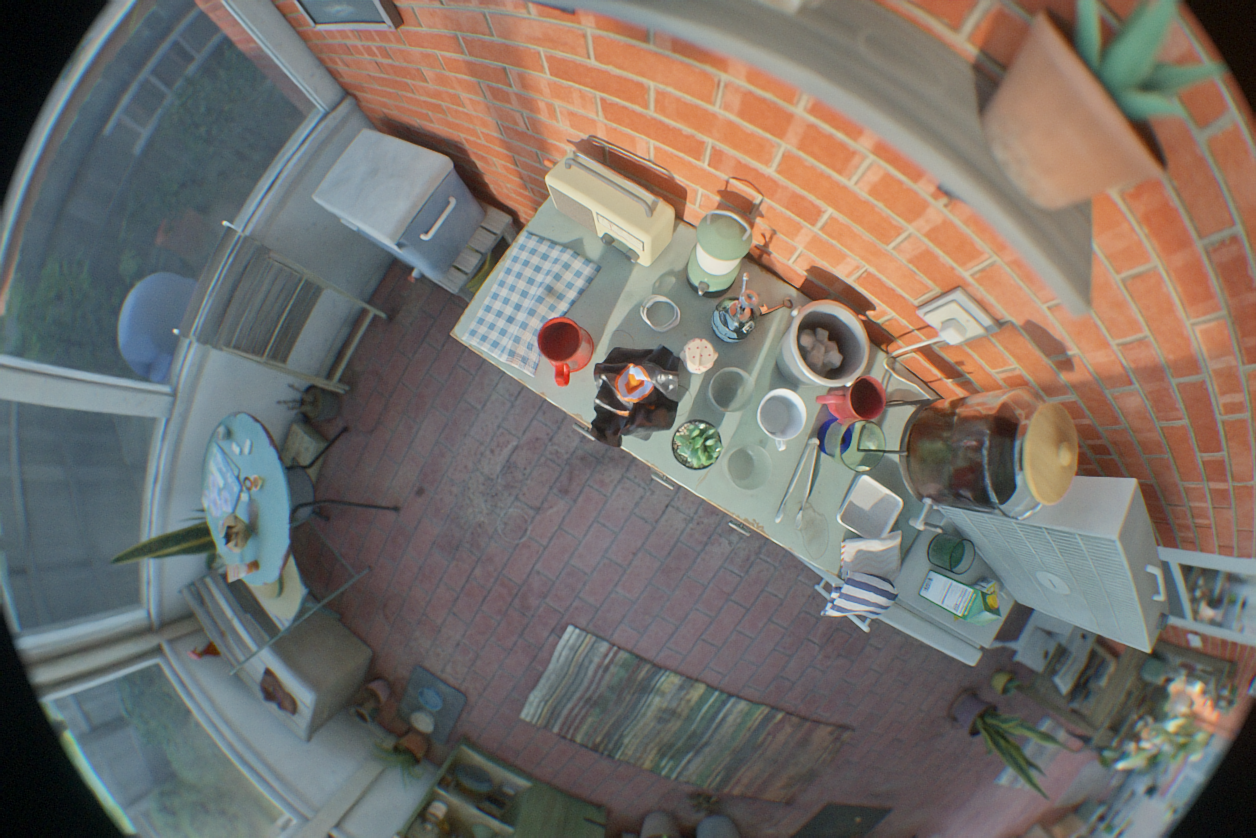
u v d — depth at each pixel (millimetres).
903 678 1544
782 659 1567
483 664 1570
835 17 200
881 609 724
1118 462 437
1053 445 358
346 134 1033
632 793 1506
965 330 517
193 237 1483
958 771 1460
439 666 1566
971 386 672
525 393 1660
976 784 1435
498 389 1663
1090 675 1252
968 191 195
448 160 957
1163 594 244
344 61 697
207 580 1080
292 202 1001
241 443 937
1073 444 361
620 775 1517
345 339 1682
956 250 431
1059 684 1238
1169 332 203
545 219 822
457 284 1287
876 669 1554
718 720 1538
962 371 661
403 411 1658
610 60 464
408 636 1577
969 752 1473
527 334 788
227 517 831
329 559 1604
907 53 198
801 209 578
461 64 597
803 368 654
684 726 1537
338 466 1640
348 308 1604
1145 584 278
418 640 1576
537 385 794
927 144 190
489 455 1642
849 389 691
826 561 764
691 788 1507
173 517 921
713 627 1582
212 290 857
